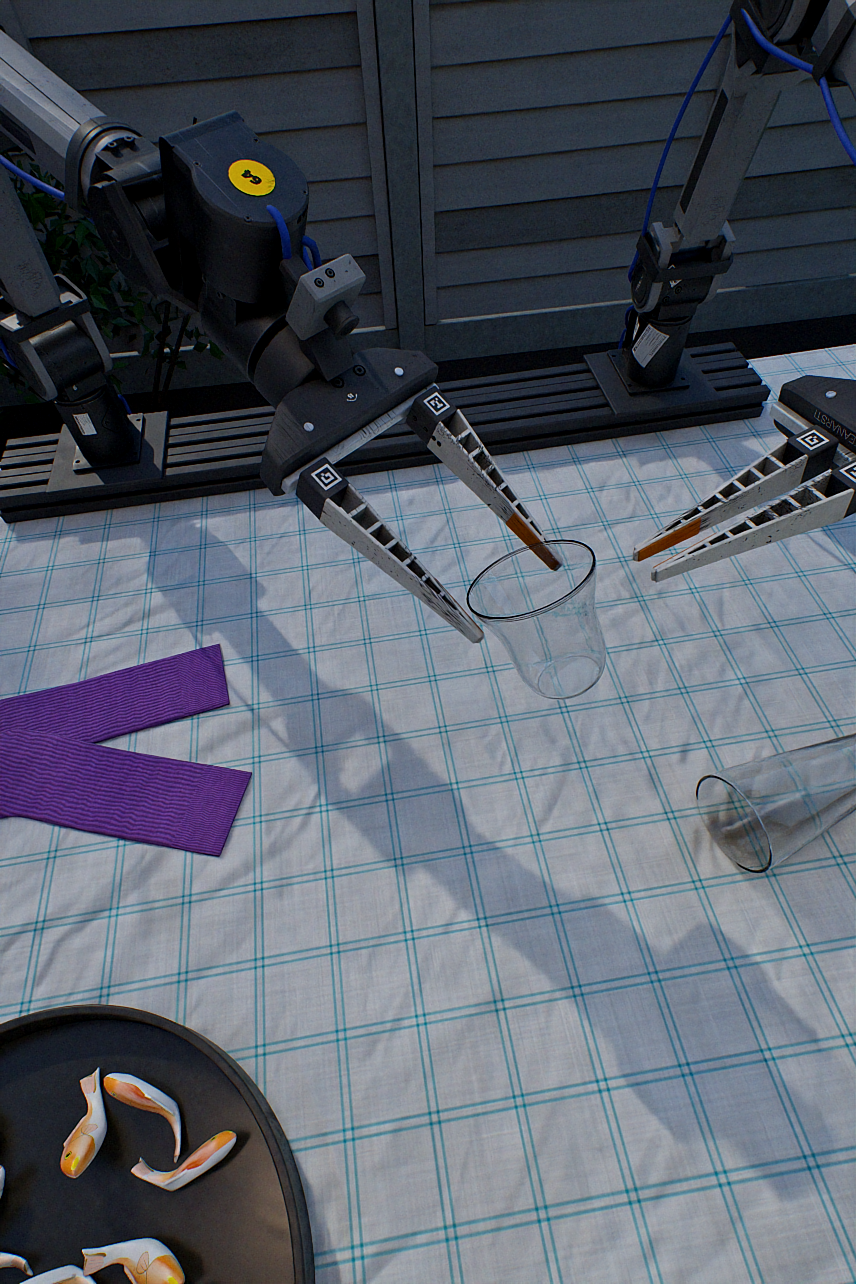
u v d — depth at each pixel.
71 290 0.731
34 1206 0.446
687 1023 0.495
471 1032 0.498
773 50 0.518
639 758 0.620
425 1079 0.483
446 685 0.677
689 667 0.676
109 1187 0.449
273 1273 0.421
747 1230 0.429
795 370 0.960
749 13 0.533
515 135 1.950
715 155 0.648
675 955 0.522
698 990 0.508
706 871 0.558
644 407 0.853
